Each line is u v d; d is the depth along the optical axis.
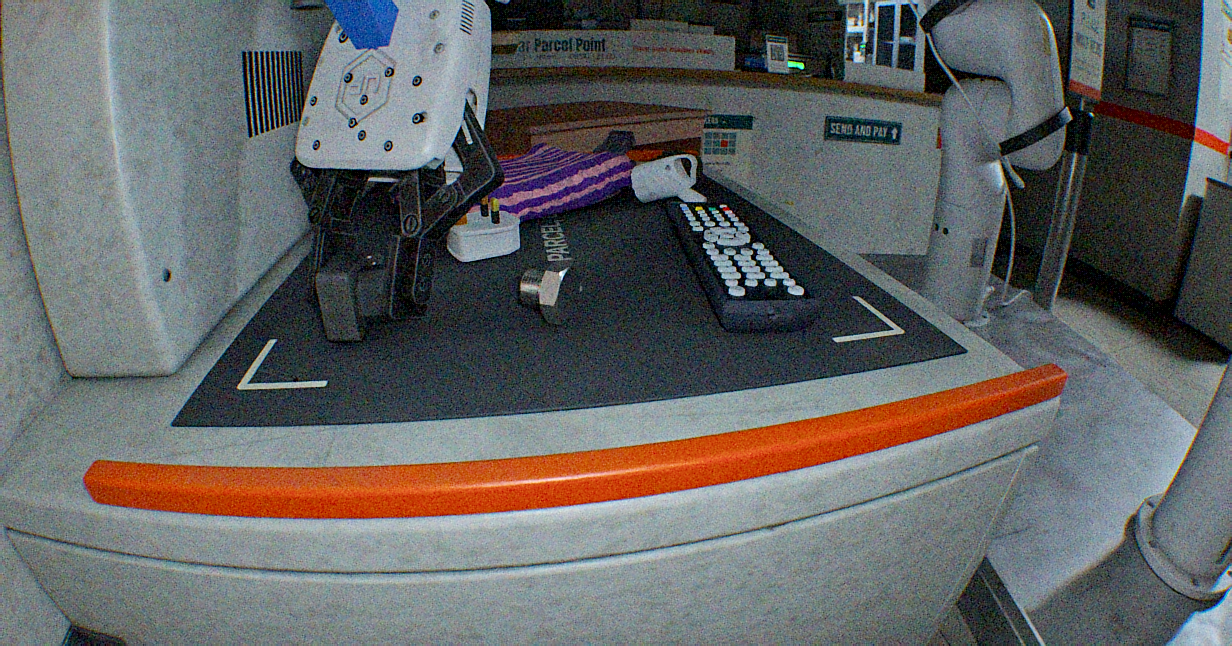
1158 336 1.916
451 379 0.235
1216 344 1.790
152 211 0.203
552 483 0.164
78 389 0.197
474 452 0.194
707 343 0.270
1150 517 0.282
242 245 0.307
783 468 0.182
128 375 0.211
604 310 0.303
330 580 0.165
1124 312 2.189
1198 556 0.214
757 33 2.182
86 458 0.154
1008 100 0.491
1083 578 0.262
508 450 0.196
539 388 0.231
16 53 0.133
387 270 0.252
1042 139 0.467
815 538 0.204
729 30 4.055
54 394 0.191
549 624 0.193
